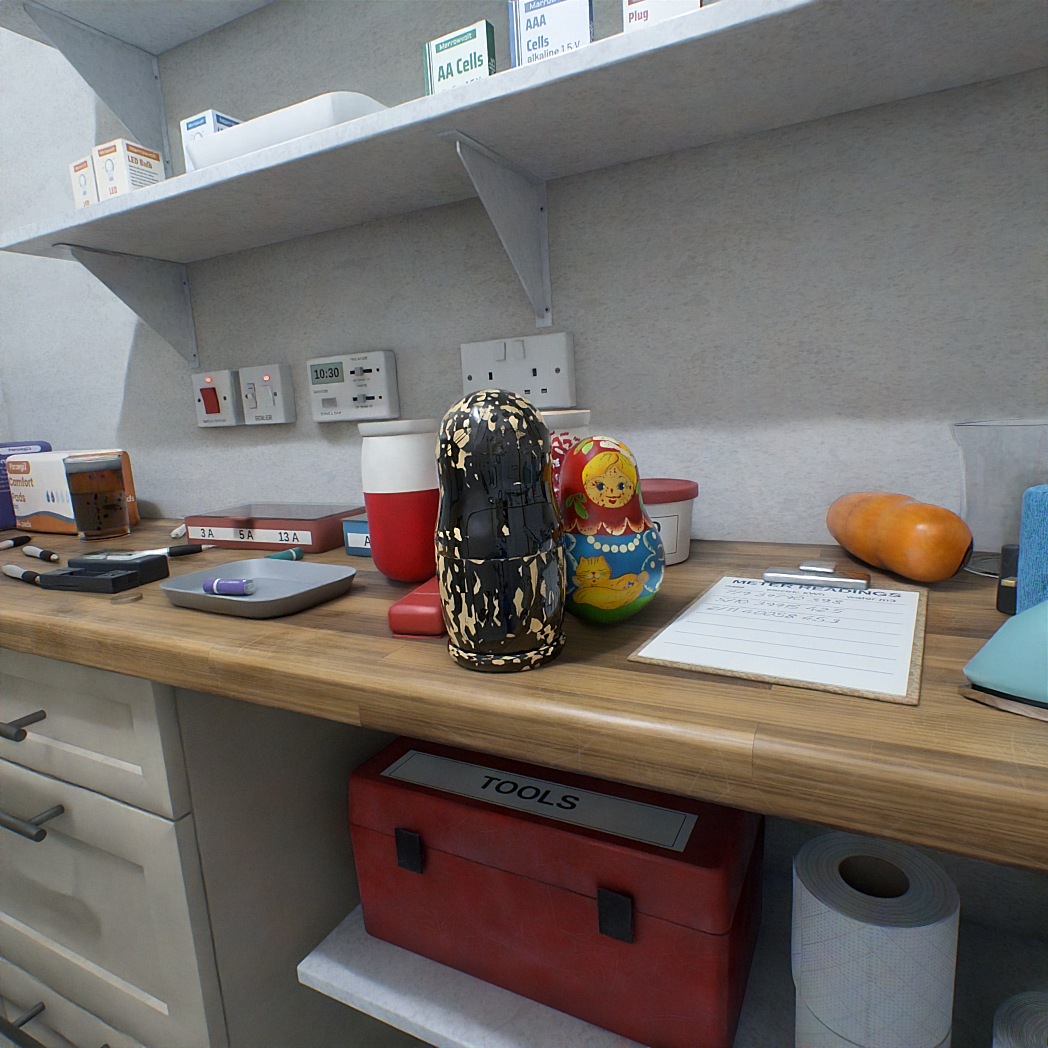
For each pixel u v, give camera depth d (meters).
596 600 0.465
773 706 0.357
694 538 0.777
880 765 0.302
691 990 0.562
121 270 0.997
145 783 0.614
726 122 0.642
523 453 0.404
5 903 0.819
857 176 0.641
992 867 0.694
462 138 0.634
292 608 0.570
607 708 0.367
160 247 0.971
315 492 1.037
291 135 0.698
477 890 0.653
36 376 1.326
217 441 1.119
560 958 0.621
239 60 0.956
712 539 0.767
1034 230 0.589
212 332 1.079
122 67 0.990
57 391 1.303
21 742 0.711
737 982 0.594
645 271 0.748
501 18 0.772
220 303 1.059
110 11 0.910
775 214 0.679
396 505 0.612
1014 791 0.278
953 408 0.639
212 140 0.744
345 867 0.802
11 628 0.636
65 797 0.688
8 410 1.394
